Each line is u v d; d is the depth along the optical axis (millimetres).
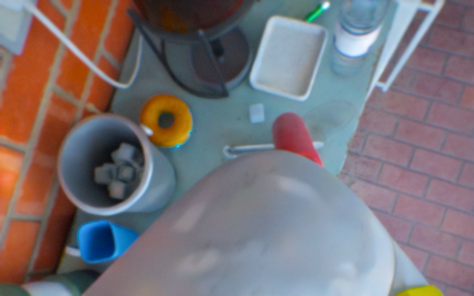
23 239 510
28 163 473
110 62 565
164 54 574
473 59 1321
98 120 451
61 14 442
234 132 566
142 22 429
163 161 513
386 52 693
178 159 578
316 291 57
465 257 1322
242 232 58
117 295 56
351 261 62
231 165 77
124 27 567
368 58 538
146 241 68
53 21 434
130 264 63
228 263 55
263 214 61
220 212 62
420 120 1344
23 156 459
